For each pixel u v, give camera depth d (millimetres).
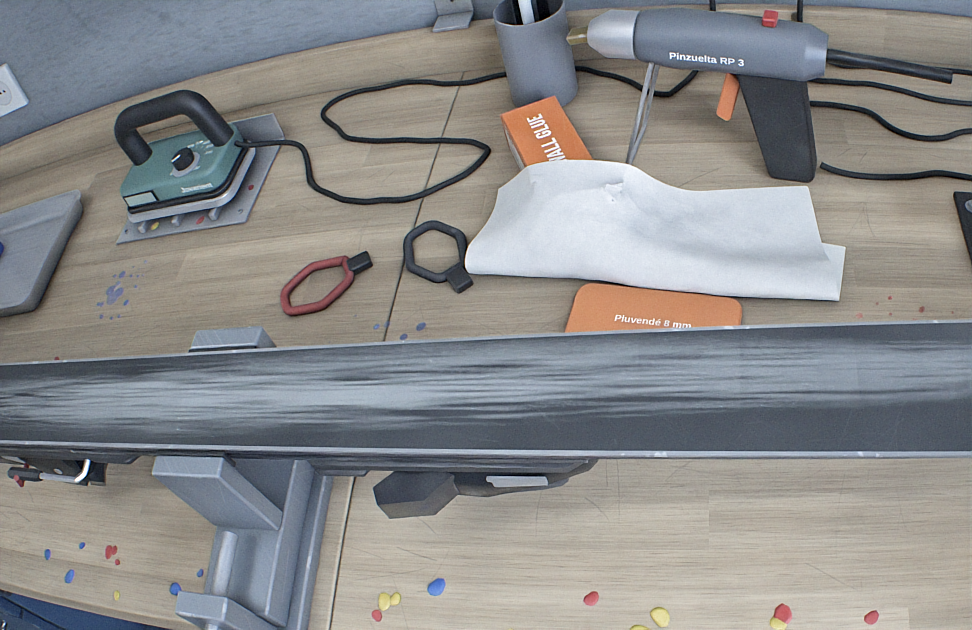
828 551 518
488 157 725
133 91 795
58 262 726
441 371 443
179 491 444
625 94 760
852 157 699
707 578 514
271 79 785
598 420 421
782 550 521
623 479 553
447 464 445
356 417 432
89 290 693
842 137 713
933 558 510
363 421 430
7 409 454
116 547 540
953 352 427
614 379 433
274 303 655
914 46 757
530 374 438
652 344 442
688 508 540
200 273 684
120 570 530
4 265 737
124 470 577
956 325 436
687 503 541
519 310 630
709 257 624
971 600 493
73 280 706
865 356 429
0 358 661
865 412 412
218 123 676
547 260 625
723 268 614
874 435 405
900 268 632
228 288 670
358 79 800
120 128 649
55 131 791
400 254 670
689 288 617
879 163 694
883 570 509
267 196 730
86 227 750
